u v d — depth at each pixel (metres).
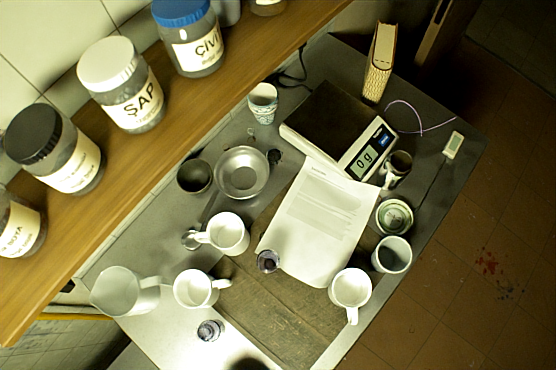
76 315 0.777
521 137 1.864
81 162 0.386
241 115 0.934
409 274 1.604
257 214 0.830
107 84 0.355
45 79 0.405
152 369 1.043
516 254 1.610
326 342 0.715
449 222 1.691
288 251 0.793
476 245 1.640
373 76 0.819
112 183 0.437
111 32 0.449
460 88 2.000
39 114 0.340
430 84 2.012
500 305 1.519
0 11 0.298
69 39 0.399
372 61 0.796
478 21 2.231
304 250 0.792
